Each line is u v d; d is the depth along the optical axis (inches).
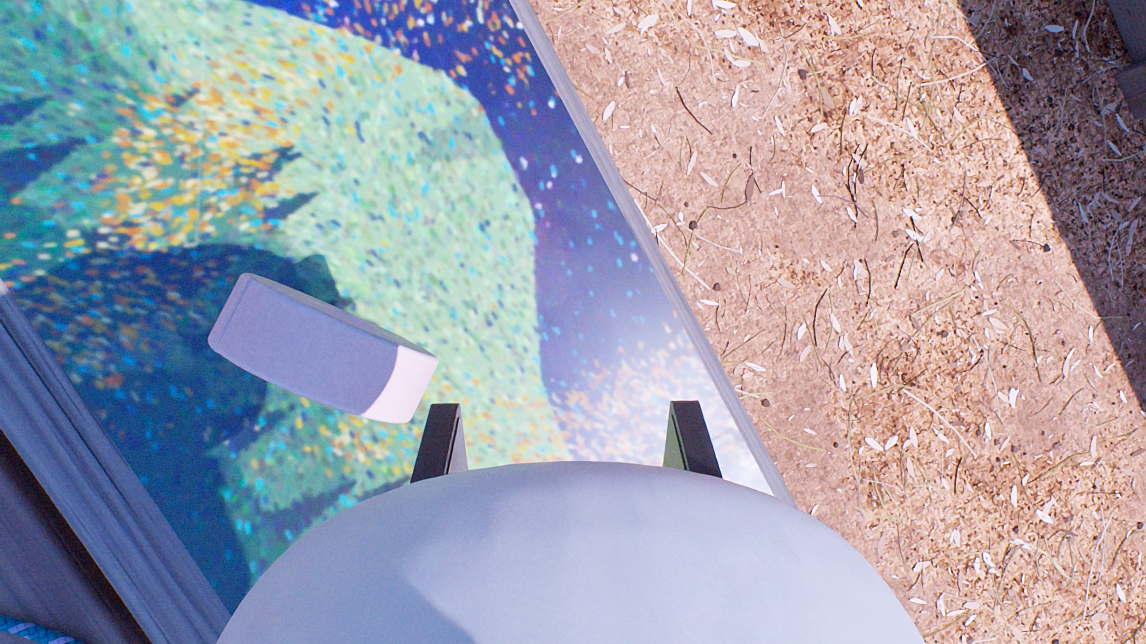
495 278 10.17
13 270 8.79
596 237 10.51
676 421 3.47
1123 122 43.10
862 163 39.04
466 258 10.07
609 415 10.60
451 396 10.05
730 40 37.08
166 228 9.17
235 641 2.13
